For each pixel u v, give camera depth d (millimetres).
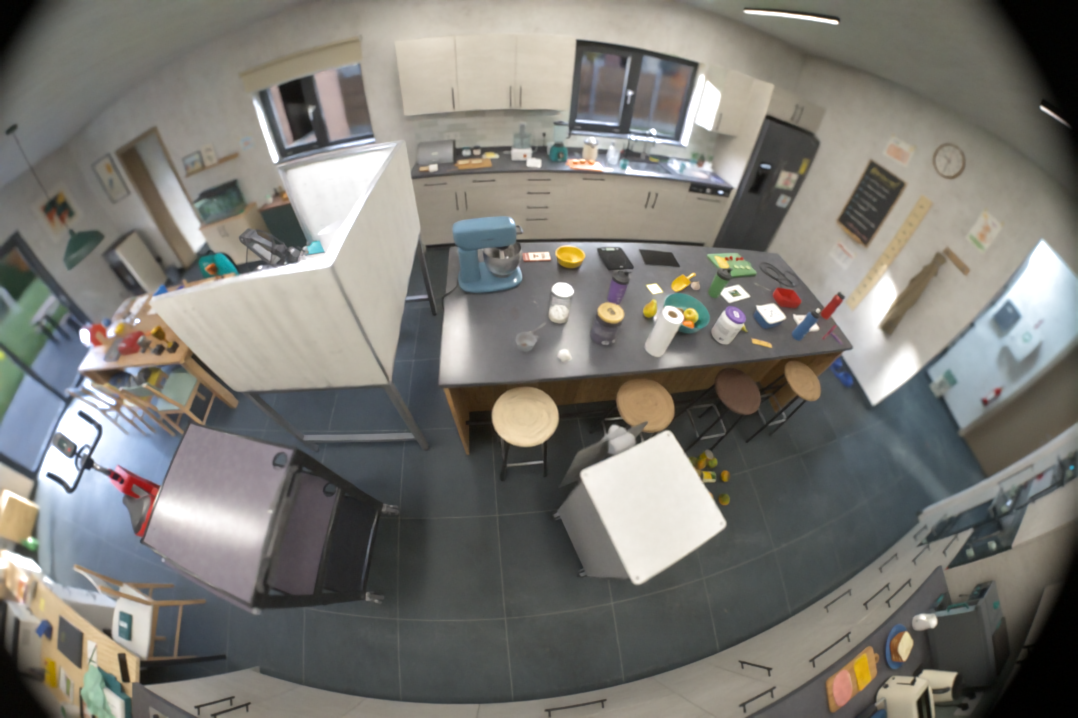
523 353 1388
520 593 1492
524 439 1422
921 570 692
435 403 2252
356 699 950
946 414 1982
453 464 1973
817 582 1321
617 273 1469
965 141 747
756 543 1572
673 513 996
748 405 1521
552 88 2360
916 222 1440
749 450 1995
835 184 2252
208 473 838
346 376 1252
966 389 1730
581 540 1398
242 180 2791
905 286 1678
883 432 1966
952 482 1465
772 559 1487
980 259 902
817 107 2037
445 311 1544
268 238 3396
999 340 1259
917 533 1067
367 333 1098
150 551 1265
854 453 1880
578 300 1606
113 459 1623
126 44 573
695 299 1499
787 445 1995
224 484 824
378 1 1745
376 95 2463
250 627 1166
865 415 2103
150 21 539
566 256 1819
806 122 2200
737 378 1637
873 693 362
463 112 2741
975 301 998
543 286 1669
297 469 901
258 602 626
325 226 2011
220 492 804
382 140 2850
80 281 2027
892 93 1228
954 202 1027
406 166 1705
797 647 799
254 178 2820
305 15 1666
